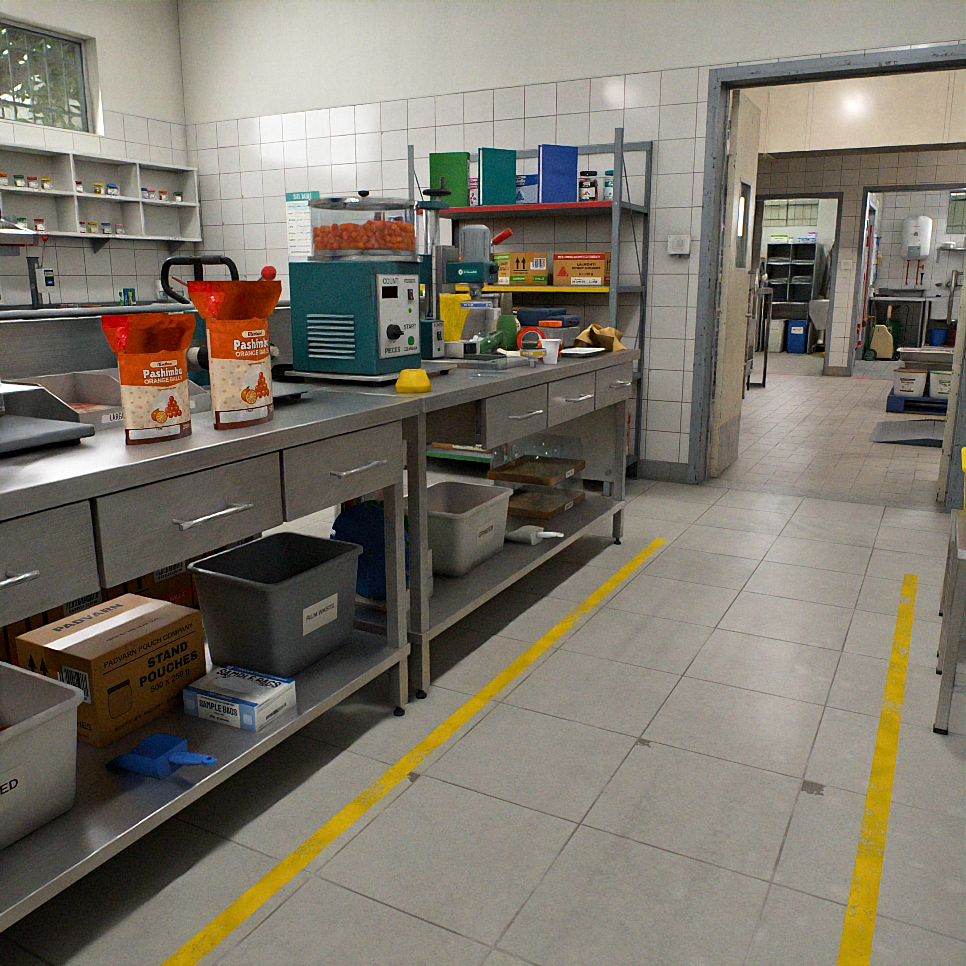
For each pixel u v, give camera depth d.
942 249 12.346
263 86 5.687
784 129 8.225
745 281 5.157
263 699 1.825
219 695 1.841
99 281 5.603
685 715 2.282
